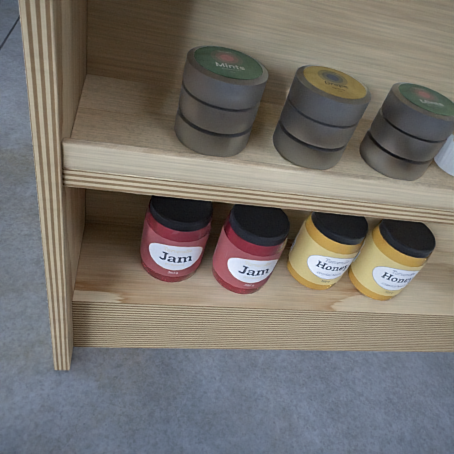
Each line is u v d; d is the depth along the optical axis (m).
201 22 0.373
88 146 0.283
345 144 0.369
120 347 0.527
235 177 0.316
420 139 0.357
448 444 0.538
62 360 0.475
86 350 0.516
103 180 0.304
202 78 0.303
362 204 0.352
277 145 0.371
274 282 0.531
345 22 0.387
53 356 0.467
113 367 0.508
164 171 0.304
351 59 0.413
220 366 0.542
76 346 0.514
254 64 0.330
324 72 0.352
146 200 0.515
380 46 0.407
